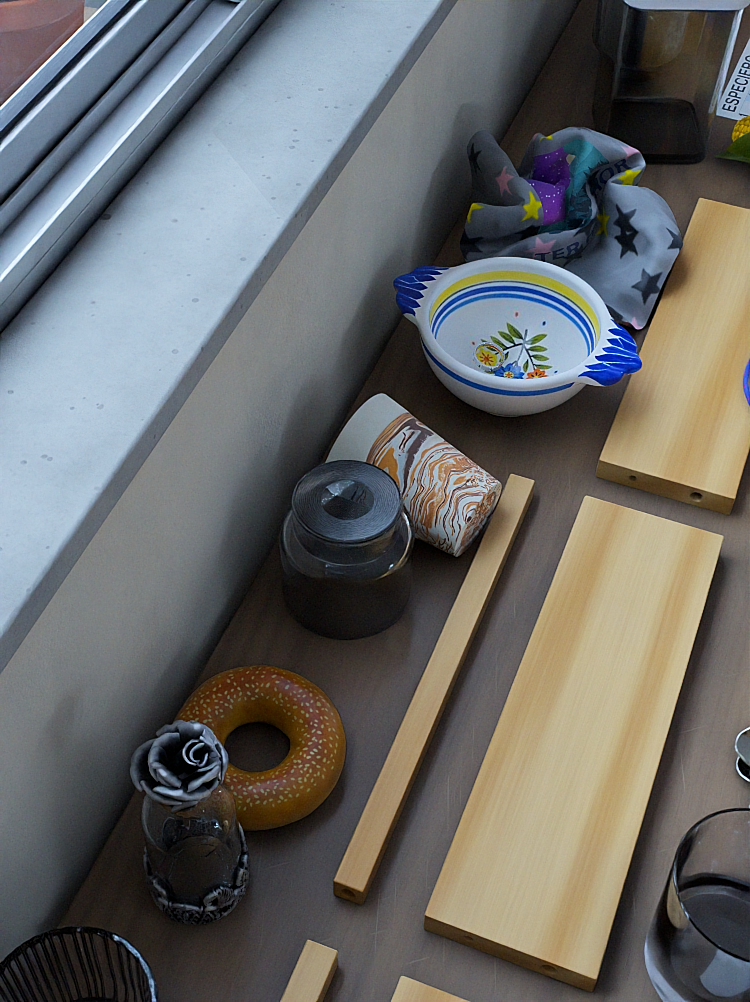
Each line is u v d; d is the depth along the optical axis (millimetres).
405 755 807
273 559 923
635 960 747
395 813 782
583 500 939
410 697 854
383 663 870
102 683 742
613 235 1101
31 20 943
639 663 852
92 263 717
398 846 788
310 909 763
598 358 957
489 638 884
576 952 731
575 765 804
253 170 772
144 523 733
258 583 910
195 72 807
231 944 749
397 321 1120
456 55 1055
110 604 720
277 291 826
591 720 824
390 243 1032
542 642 861
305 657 872
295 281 851
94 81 766
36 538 597
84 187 721
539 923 741
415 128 1006
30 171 730
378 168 948
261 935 752
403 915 761
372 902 766
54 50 977
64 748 718
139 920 757
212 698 811
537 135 1102
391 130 951
